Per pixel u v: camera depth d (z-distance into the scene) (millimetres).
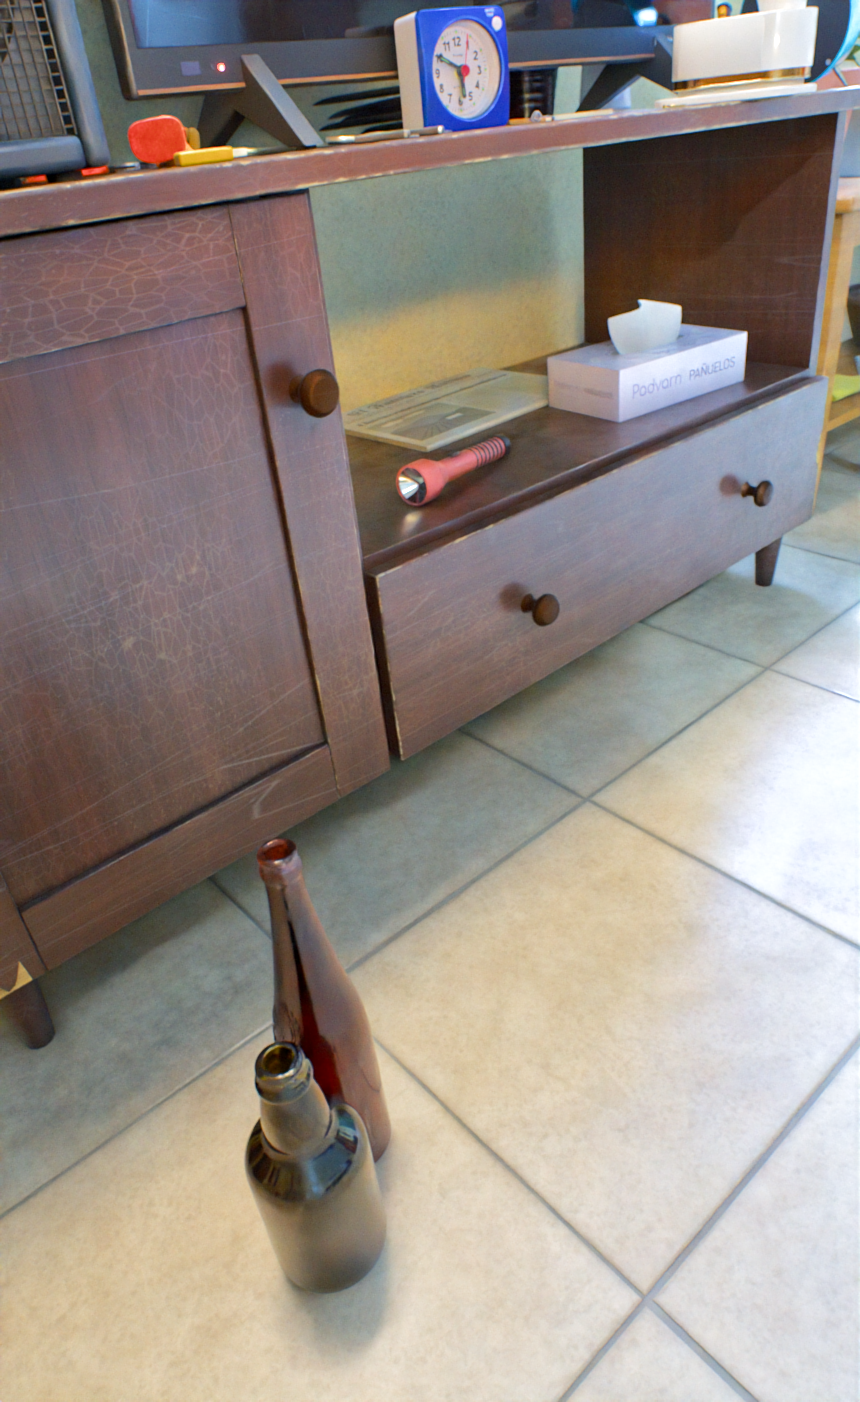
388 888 836
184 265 553
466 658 851
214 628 666
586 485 880
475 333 1282
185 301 561
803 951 727
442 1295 537
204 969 774
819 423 1141
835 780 902
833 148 993
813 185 1025
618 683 1092
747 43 796
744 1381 486
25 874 632
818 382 1106
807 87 806
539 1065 664
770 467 1098
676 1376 491
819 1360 490
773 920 758
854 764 920
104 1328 539
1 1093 686
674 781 926
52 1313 548
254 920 819
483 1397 491
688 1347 502
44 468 546
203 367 591
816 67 927
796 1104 618
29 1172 629
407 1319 528
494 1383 496
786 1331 504
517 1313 525
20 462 536
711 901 783
